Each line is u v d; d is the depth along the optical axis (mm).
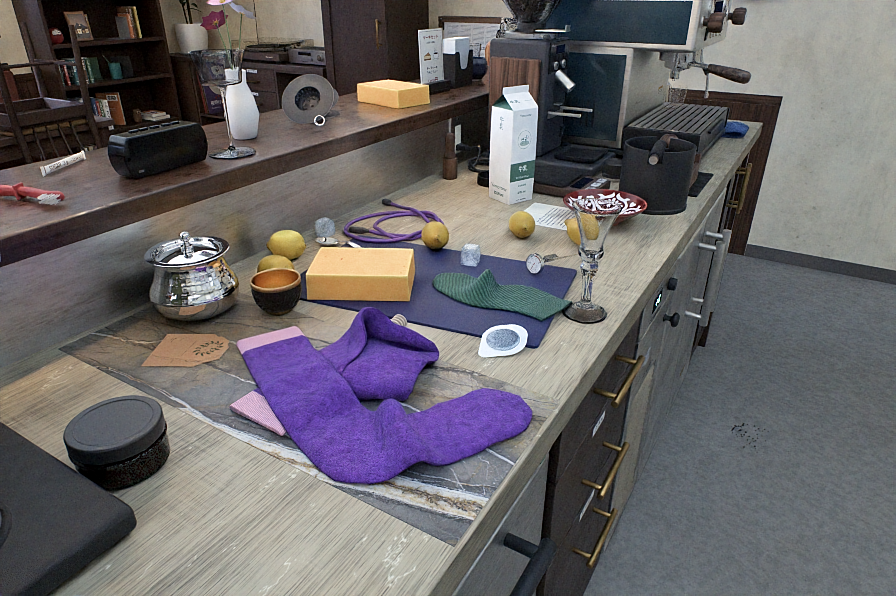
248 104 1120
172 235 916
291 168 1079
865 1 2600
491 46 1483
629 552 1565
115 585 480
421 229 1173
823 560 1542
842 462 1857
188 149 978
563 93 1559
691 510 1689
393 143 1338
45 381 727
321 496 563
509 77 1479
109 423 579
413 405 683
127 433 566
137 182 903
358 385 678
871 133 2767
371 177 1300
